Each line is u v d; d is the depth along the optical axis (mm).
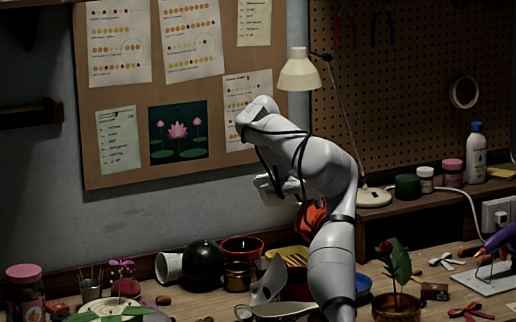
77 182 2733
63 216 2738
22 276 2495
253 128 2268
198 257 2742
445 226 3176
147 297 2756
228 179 2916
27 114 2623
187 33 2756
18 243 2703
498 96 3215
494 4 3086
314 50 2912
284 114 2932
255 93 2879
